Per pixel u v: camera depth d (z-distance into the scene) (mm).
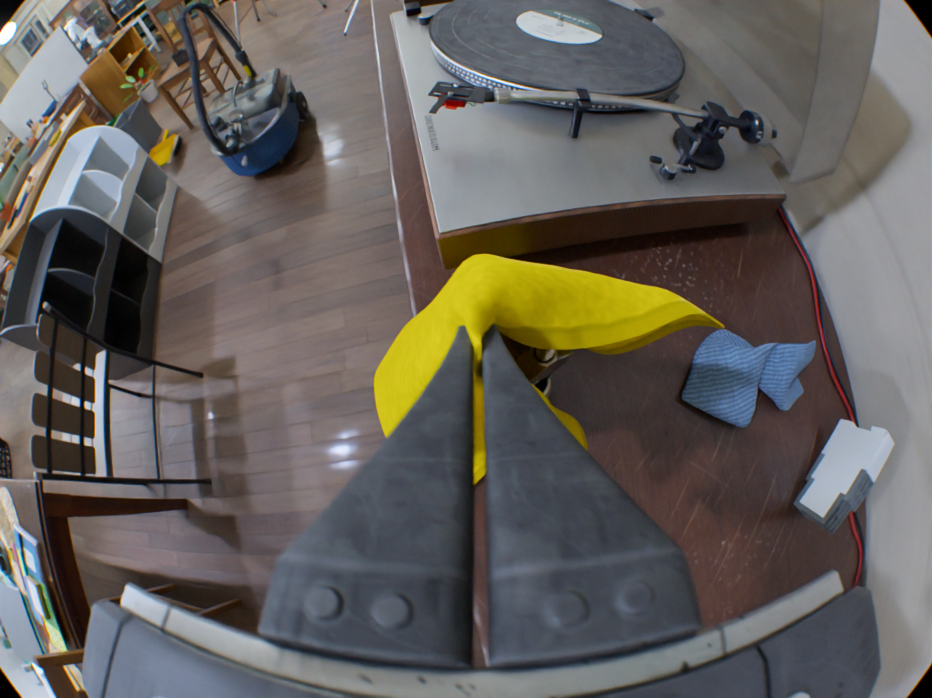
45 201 801
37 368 485
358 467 1142
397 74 436
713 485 276
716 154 275
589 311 115
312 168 1486
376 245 1345
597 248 341
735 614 236
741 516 264
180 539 1092
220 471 1160
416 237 356
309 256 1357
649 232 318
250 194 1485
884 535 202
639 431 295
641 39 308
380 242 1347
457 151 295
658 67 290
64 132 937
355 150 1492
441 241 278
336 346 1252
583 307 115
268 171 1514
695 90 313
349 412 1190
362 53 1745
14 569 339
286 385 1229
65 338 619
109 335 1287
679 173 278
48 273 788
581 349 317
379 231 1360
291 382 1230
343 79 1674
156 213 1413
